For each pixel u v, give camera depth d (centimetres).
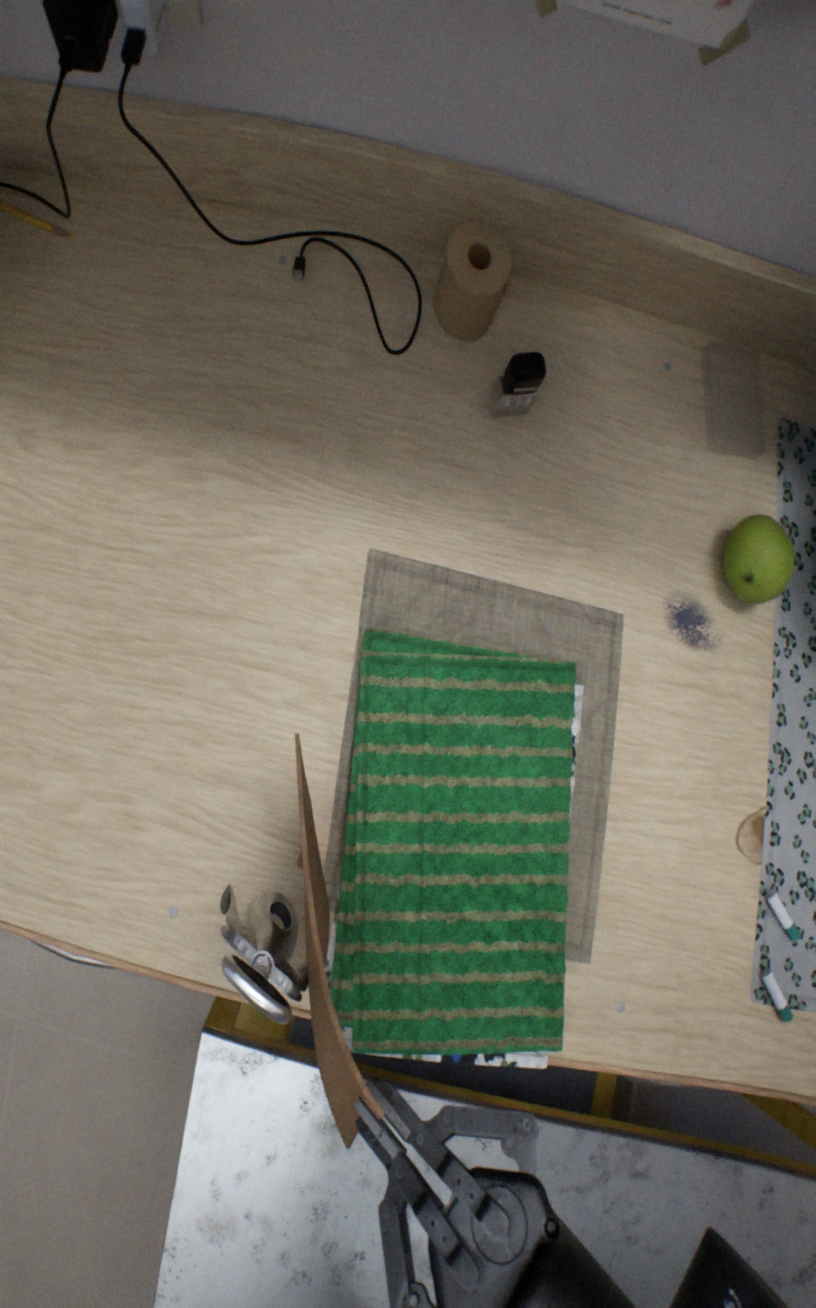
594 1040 54.9
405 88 51.3
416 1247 53.3
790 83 42.9
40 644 58.3
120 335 62.7
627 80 45.8
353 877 55.1
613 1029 55.0
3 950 138.7
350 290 64.0
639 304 63.8
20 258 63.7
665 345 64.4
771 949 56.2
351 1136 42.7
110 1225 131.2
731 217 53.6
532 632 59.7
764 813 58.0
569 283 64.1
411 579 60.0
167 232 64.4
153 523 60.2
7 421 61.2
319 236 64.8
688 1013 55.3
